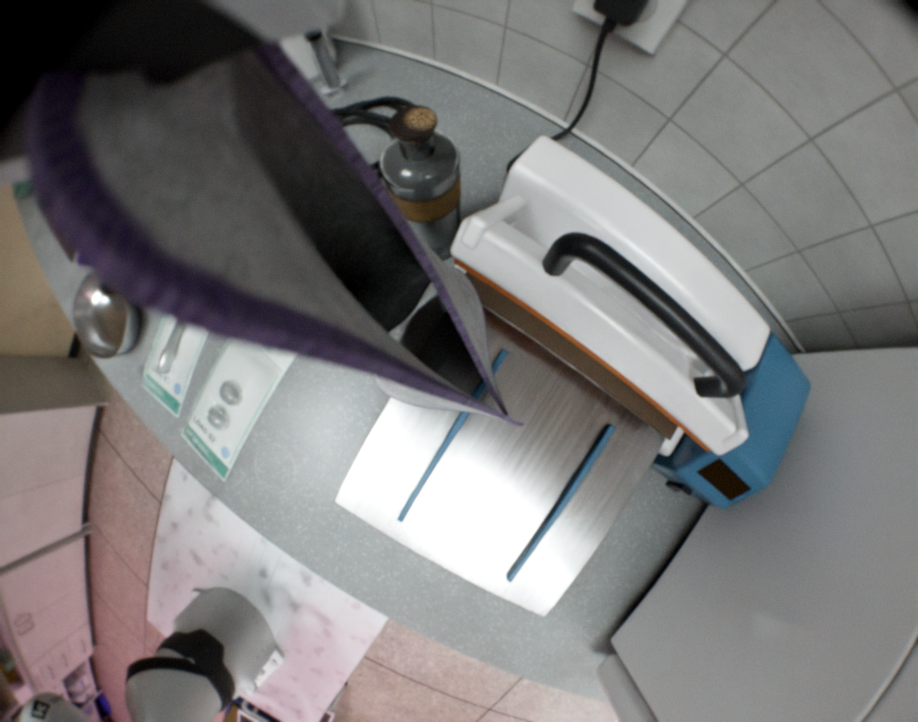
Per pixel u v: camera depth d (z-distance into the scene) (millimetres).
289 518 324
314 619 383
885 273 171
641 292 138
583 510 281
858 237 172
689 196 300
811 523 214
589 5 132
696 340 143
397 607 348
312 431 318
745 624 221
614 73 201
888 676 83
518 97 291
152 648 1160
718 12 87
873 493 166
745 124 171
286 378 308
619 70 195
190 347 287
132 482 1074
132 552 1101
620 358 194
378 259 160
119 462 1051
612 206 206
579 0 130
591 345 195
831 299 260
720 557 293
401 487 262
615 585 374
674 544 377
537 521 277
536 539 271
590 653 383
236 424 305
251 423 307
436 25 209
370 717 1343
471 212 310
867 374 209
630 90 212
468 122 295
